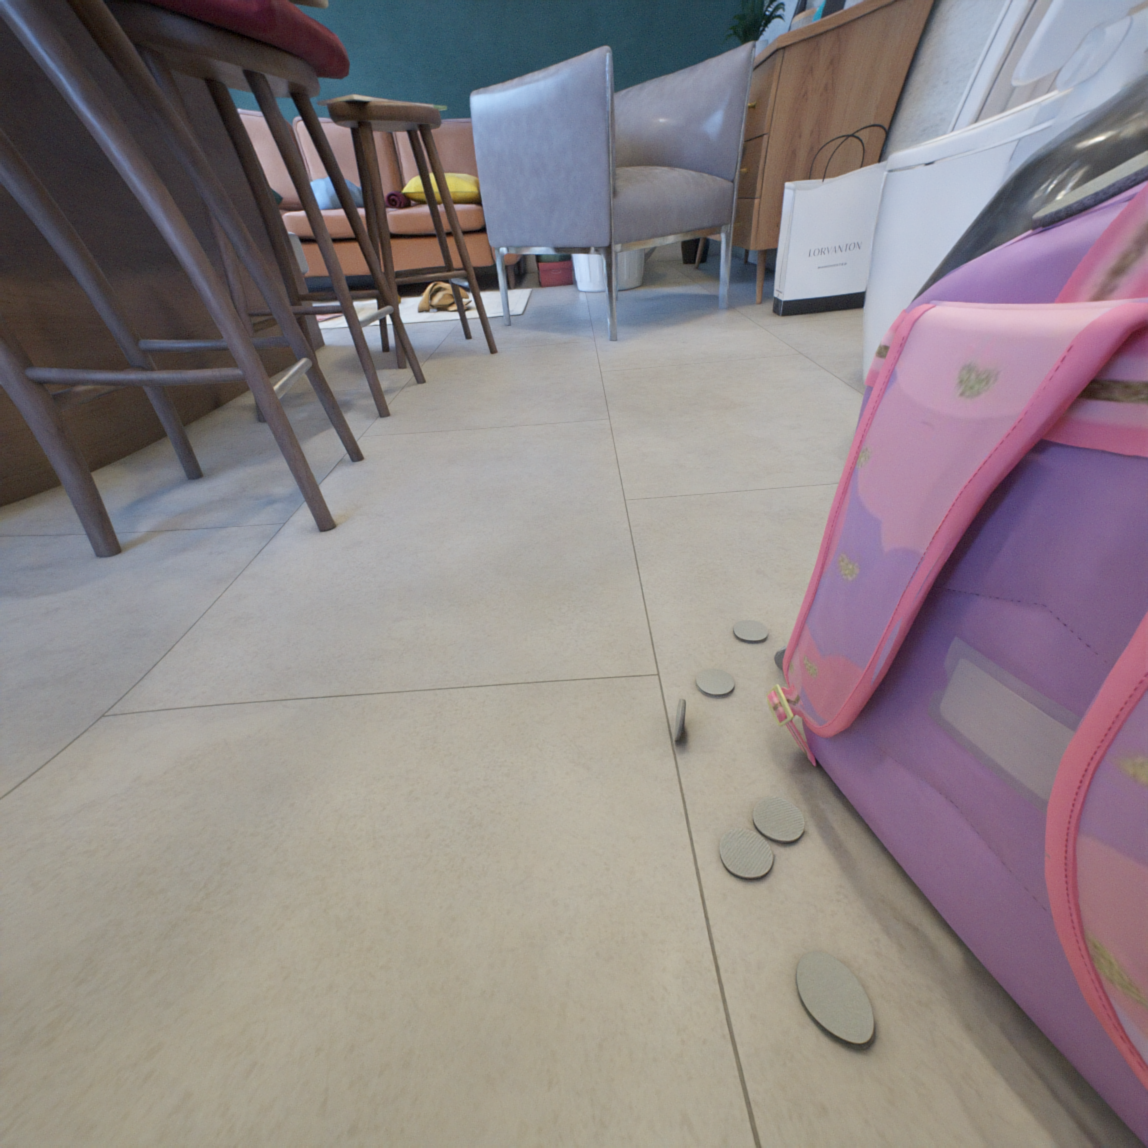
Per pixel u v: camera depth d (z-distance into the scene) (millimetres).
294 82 1309
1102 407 257
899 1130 356
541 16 3640
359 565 895
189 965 443
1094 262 258
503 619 750
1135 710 244
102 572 932
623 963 408
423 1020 394
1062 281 267
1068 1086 377
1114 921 280
